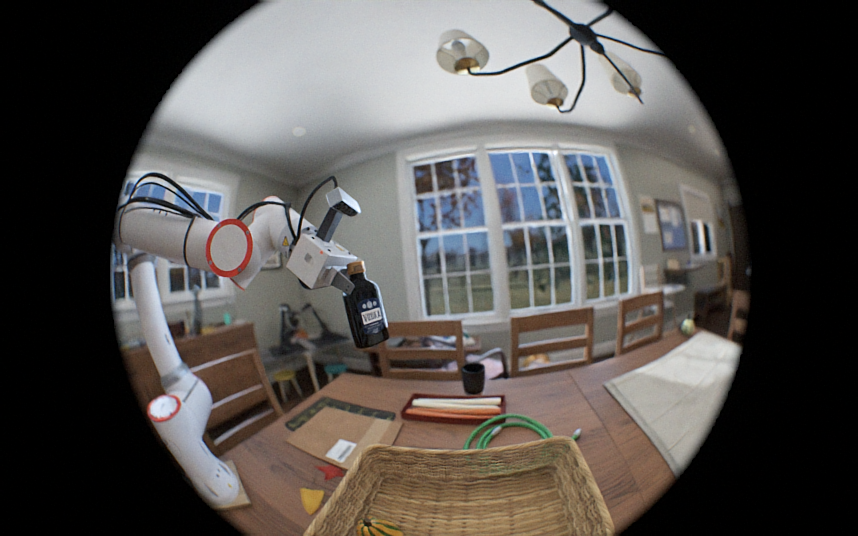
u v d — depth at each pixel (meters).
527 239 2.015
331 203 0.291
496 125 1.886
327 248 0.304
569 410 0.398
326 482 0.234
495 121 1.836
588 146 1.683
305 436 0.369
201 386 0.210
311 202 2.532
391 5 0.394
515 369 0.799
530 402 0.494
